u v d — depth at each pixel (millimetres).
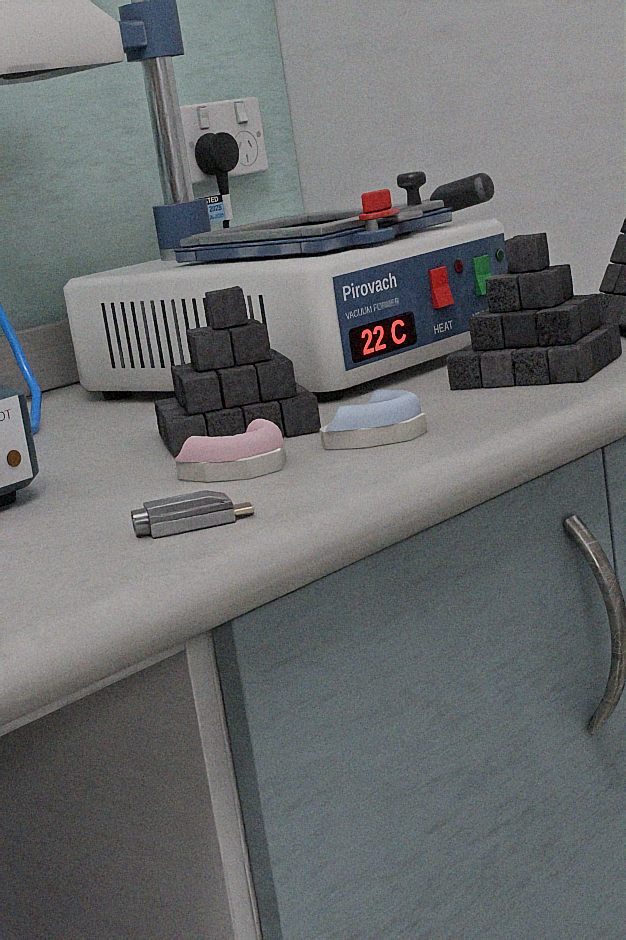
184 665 832
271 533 831
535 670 1036
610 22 1434
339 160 1681
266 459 969
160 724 858
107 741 894
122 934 933
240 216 1656
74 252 1493
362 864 911
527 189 1537
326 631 880
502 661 1007
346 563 866
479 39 1529
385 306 1203
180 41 1362
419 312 1234
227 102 1603
